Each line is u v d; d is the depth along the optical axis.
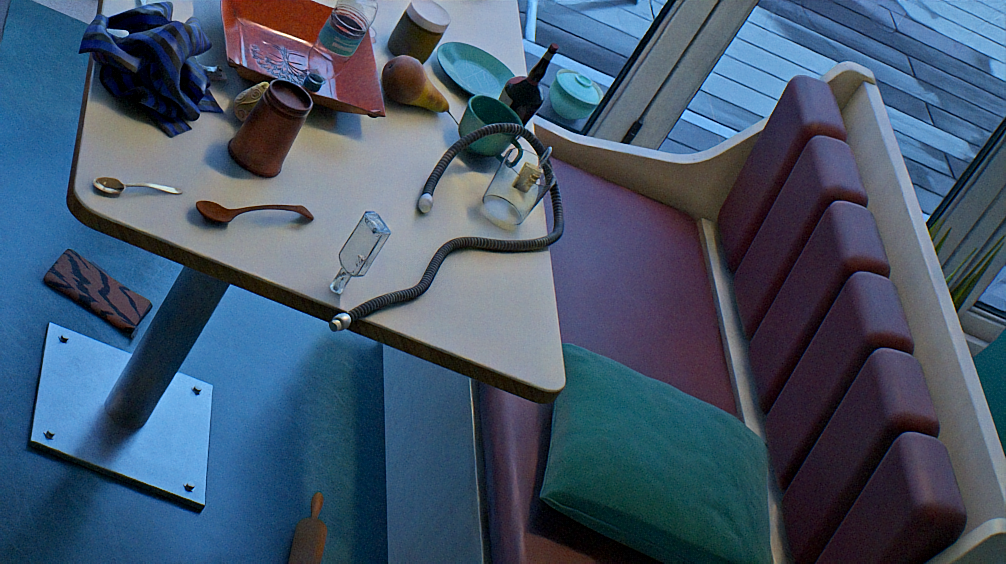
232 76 3.317
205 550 3.625
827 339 3.559
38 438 3.648
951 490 3.132
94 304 3.984
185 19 3.387
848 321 3.504
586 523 3.257
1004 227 5.066
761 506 3.368
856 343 3.452
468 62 3.648
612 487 3.253
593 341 3.710
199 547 3.625
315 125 3.310
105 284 4.039
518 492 3.307
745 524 3.306
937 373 3.439
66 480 3.616
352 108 3.315
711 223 4.222
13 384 3.744
